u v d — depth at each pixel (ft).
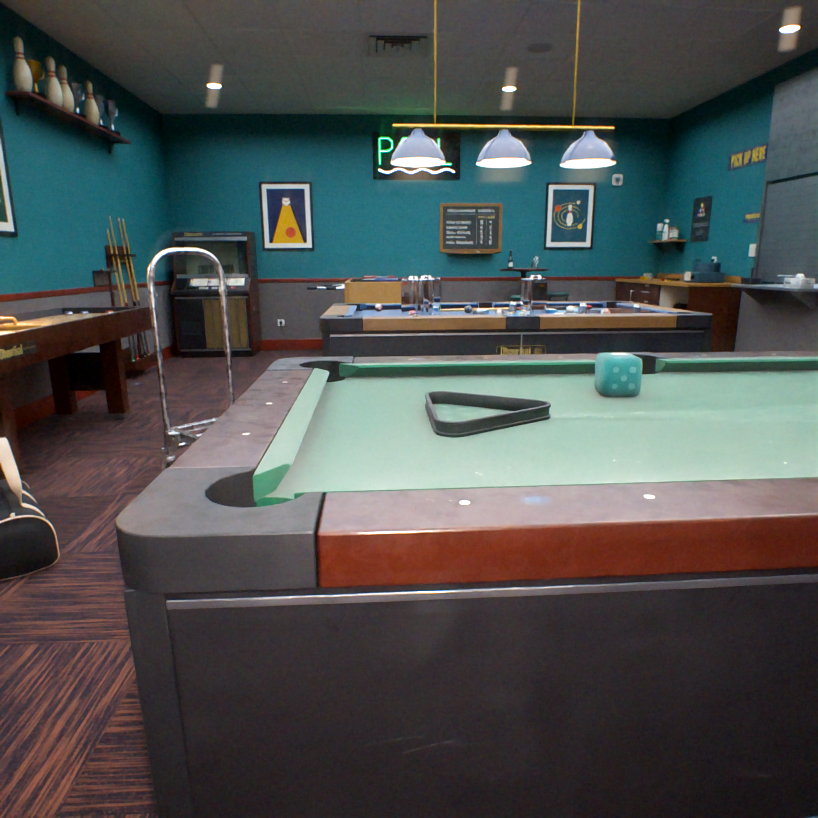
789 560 2.435
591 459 3.532
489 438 3.968
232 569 2.285
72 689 5.225
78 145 16.762
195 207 24.417
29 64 13.801
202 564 2.272
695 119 22.785
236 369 21.290
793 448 3.712
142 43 15.951
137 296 20.276
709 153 21.903
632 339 11.648
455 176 24.724
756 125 19.129
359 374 6.069
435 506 2.506
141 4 13.530
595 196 25.280
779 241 17.996
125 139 18.667
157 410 15.354
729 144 20.639
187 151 23.874
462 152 24.553
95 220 17.761
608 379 5.064
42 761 4.449
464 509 2.474
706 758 2.747
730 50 16.672
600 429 4.166
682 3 13.641
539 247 25.703
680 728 2.693
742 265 20.113
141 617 2.370
